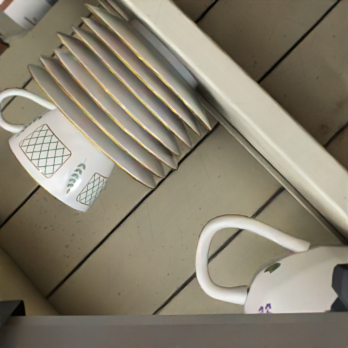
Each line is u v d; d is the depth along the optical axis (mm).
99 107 374
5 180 584
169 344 57
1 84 591
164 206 550
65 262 566
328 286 345
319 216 474
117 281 555
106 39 366
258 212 547
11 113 587
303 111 530
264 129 329
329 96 526
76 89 371
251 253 532
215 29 550
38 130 403
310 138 324
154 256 549
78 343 57
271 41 539
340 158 521
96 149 405
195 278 541
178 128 393
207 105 498
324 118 526
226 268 536
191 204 545
